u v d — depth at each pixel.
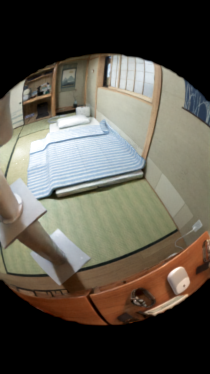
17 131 2.519
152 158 1.342
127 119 1.549
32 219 0.363
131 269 0.913
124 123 1.652
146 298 0.216
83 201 1.324
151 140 1.260
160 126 1.060
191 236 0.962
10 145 2.062
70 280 0.820
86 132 1.976
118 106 1.630
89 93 2.557
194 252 0.295
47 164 1.547
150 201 1.365
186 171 0.934
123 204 1.327
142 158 1.464
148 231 1.145
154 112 1.036
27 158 1.748
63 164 1.501
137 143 1.526
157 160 1.272
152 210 1.294
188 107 0.638
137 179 1.560
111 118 1.962
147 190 1.460
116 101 1.624
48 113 3.197
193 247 0.307
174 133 0.928
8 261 0.790
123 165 1.538
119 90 1.454
